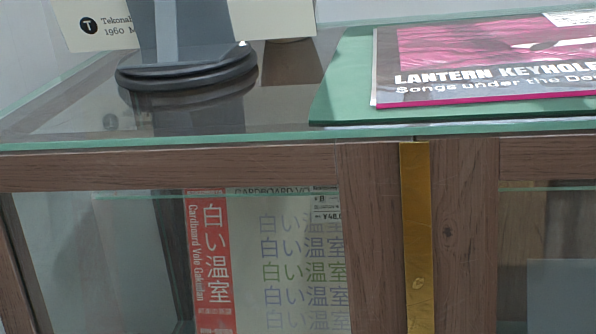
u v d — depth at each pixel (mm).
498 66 645
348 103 610
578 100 552
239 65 741
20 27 1006
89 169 618
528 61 650
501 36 749
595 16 787
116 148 612
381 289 616
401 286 611
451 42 749
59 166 623
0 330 939
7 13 976
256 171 589
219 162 591
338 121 572
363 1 974
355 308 630
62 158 619
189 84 713
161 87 714
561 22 778
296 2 745
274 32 772
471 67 652
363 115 576
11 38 984
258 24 769
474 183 557
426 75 644
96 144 606
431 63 680
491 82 603
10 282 693
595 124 519
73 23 803
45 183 634
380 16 979
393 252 598
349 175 574
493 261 584
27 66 1021
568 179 542
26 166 629
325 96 637
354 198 583
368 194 579
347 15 987
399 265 602
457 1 951
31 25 1035
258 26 770
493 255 582
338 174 576
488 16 879
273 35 775
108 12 787
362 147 562
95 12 789
